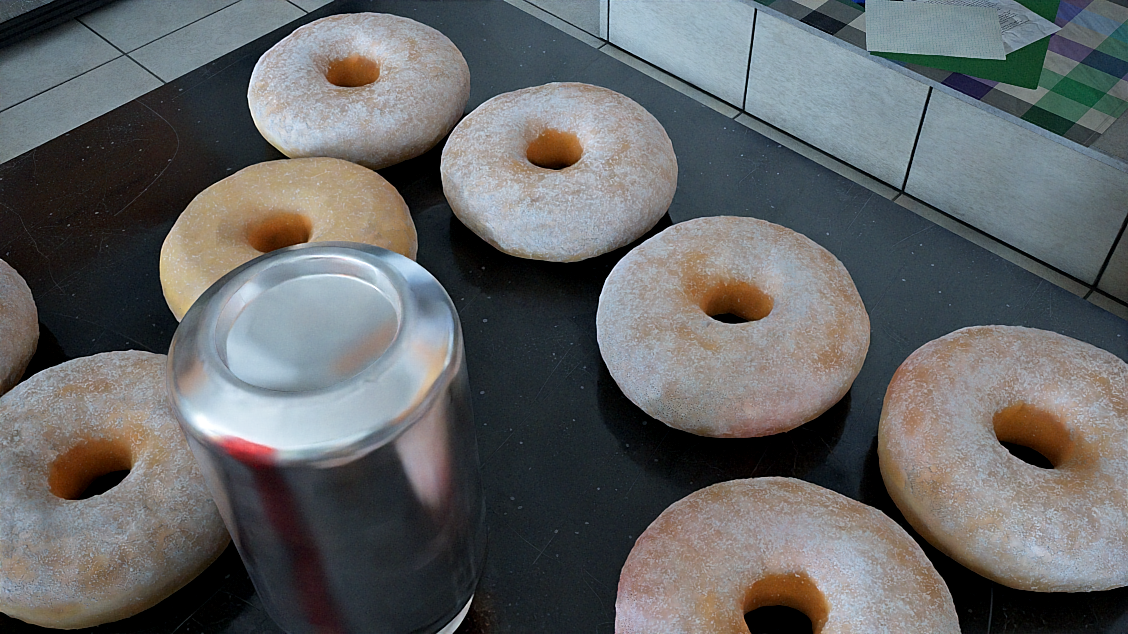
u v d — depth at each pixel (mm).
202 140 467
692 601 284
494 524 335
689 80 2030
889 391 341
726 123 471
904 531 302
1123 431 320
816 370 338
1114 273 1621
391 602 269
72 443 326
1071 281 1670
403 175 449
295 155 440
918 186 1787
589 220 393
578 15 2200
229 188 400
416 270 253
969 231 1750
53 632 313
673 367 340
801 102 1864
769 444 354
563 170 407
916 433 321
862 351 350
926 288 401
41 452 320
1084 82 1638
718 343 344
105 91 2038
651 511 337
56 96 2029
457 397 245
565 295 401
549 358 380
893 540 295
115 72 2080
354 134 430
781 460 350
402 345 233
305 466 223
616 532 332
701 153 457
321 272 255
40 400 331
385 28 469
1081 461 316
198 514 307
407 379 230
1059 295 398
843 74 1768
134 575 297
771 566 295
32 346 371
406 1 541
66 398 332
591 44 2129
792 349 340
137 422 328
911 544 297
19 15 2106
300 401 223
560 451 353
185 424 229
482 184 402
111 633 312
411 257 393
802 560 294
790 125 1912
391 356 230
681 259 371
